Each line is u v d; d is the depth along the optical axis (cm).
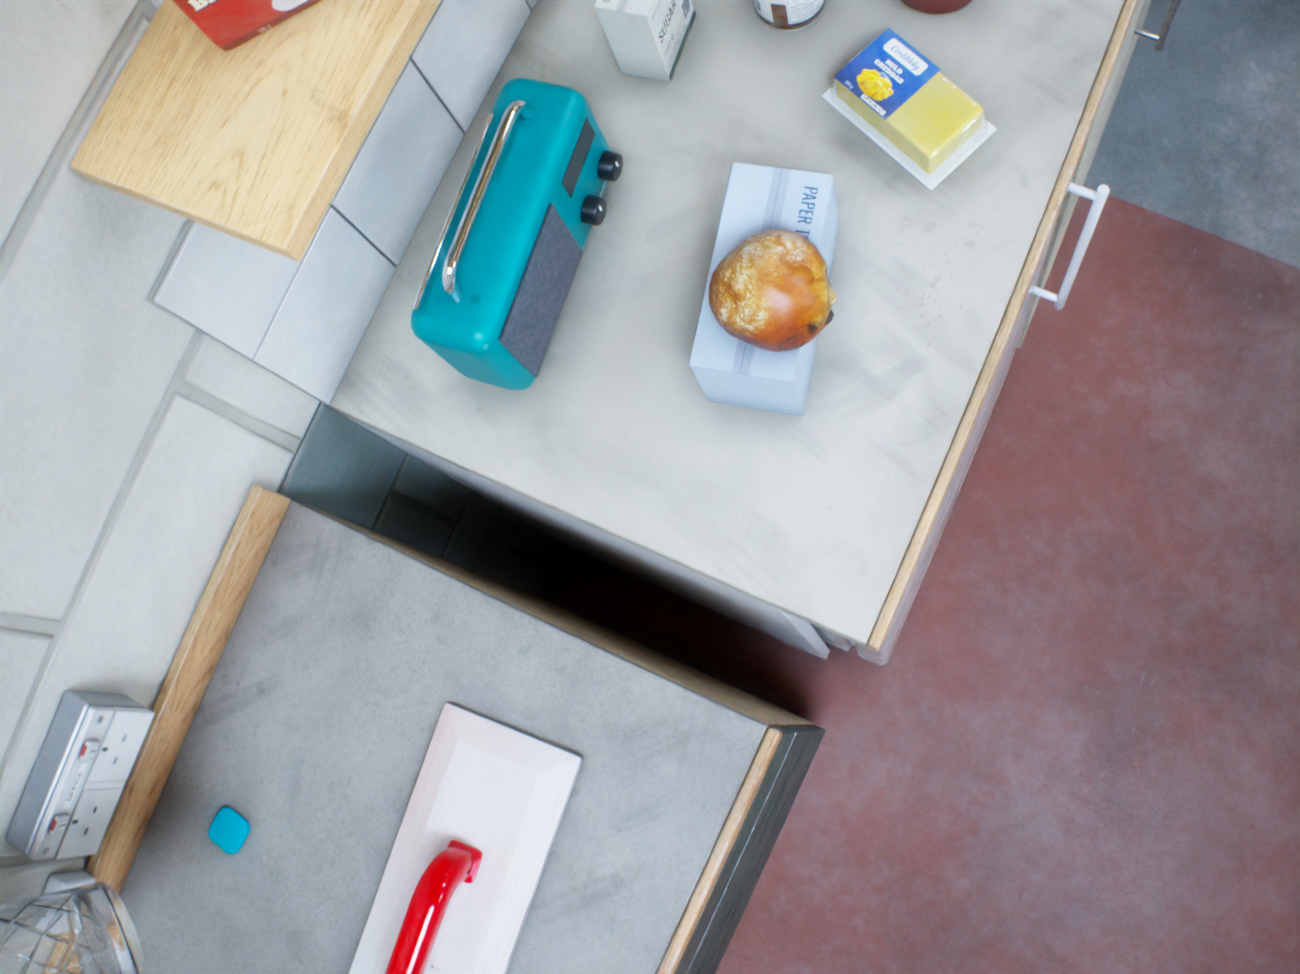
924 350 104.0
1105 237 193.9
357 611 109.1
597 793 101.5
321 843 105.2
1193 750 175.0
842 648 180.9
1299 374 183.1
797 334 91.7
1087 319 191.7
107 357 83.3
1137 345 189.3
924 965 176.2
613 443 107.6
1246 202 190.4
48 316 76.0
